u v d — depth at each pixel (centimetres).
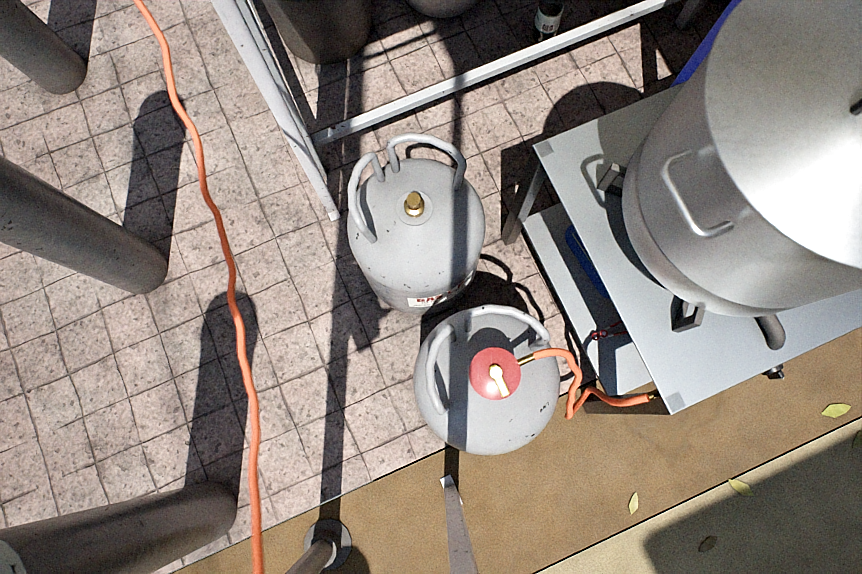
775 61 52.9
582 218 87.8
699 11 142.1
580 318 117.7
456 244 100.5
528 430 94.9
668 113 66.7
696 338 83.9
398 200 98.2
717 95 53.4
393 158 97.2
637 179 74.4
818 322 84.2
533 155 92.0
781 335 81.3
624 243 87.0
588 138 90.6
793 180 50.9
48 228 95.9
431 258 99.7
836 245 50.3
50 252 101.1
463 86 129.2
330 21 130.3
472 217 102.2
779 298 64.9
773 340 81.9
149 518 89.0
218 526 114.6
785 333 83.9
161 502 96.5
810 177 50.7
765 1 55.2
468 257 102.3
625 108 91.6
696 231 55.2
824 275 55.2
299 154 107.3
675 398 82.2
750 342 83.7
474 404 92.7
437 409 84.4
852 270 52.6
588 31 129.9
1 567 58.1
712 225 59.5
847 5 53.8
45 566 63.8
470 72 128.0
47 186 96.1
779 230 51.1
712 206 57.7
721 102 53.2
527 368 94.5
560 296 118.7
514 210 116.0
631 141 90.4
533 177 96.8
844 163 50.3
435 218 98.5
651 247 73.6
